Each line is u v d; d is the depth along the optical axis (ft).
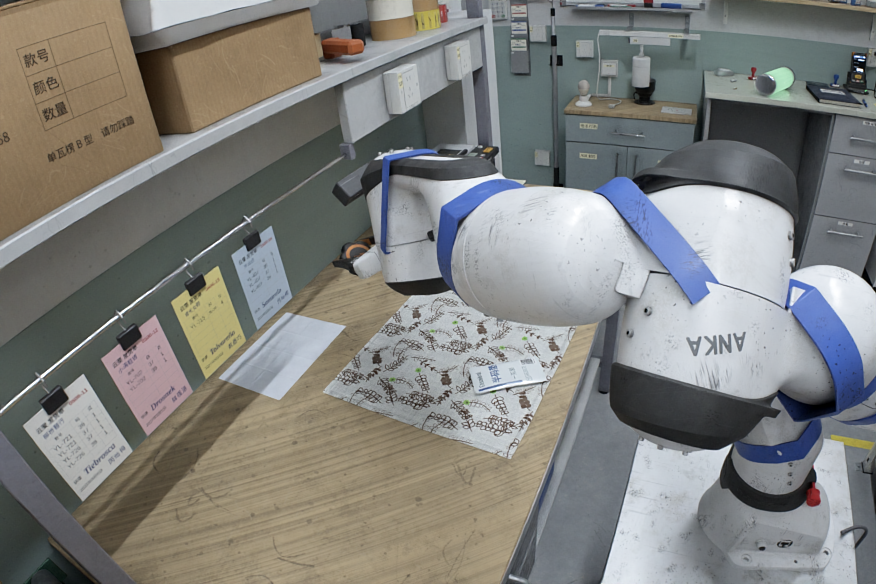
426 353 3.399
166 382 2.248
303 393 3.218
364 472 2.671
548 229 1.091
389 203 2.040
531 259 1.112
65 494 2.521
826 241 6.831
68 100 1.573
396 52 3.340
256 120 2.363
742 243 0.969
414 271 2.074
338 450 2.813
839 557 2.035
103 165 1.756
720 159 1.017
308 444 2.869
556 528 4.951
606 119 8.064
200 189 3.155
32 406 2.315
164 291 3.028
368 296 4.026
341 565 2.234
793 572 2.043
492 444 2.726
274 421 3.041
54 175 1.589
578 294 1.089
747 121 7.818
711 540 2.279
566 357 3.209
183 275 3.145
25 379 2.269
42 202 1.568
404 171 1.826
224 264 3.450
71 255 2.433
